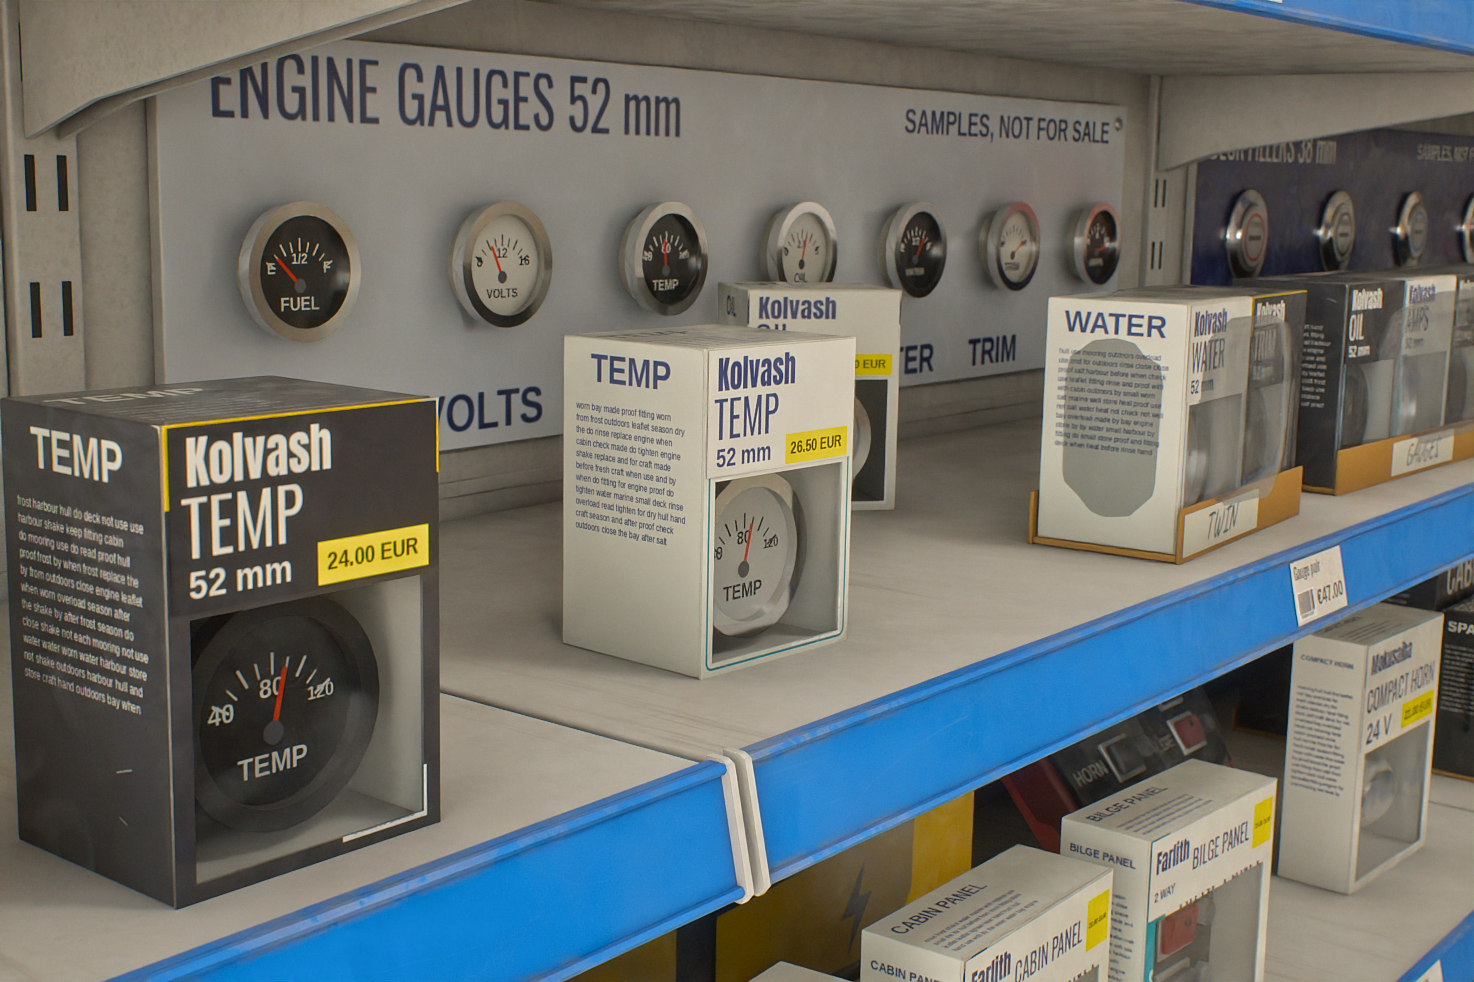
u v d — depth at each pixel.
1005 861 0.870
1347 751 1.226
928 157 1.234
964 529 0.935
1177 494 0.857
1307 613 0.890
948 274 1.270
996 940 0.780
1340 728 1.228
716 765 0.548
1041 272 1.370
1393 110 1.379
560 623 0.725
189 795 0.439
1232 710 1.665
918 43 1.174
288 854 0.465
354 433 0.464
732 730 0.591
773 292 0.951
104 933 0.426
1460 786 1.468
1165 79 1.487
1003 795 1.436
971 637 0.716
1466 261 2.120
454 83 0.901
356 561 0.469
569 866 0.499
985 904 0.818
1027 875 0.853
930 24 1.025
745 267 1.095
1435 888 1.254
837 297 0.960
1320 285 1.052
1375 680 1.226
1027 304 1.359
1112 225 1.418
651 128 1.016
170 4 0.665
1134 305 0.858
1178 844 0.921
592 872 0.506
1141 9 0.910
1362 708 1.216
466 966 0.469
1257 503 0.938
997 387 1.356
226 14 0.647
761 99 1.088
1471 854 1.319
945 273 1.267
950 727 0.647
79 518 0.448
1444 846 1.334
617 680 0.646
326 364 0.860
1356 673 1.216
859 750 0.605
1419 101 1.367
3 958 0.412
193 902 0.444
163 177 0.781
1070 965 0.839
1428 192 2.002
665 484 0.649
